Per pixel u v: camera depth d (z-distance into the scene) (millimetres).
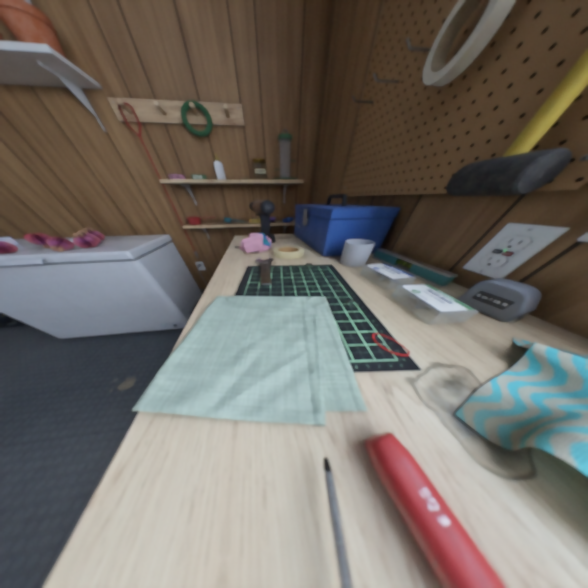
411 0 350
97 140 843
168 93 761
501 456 117
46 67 602
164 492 104
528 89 221
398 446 106
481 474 110
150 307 1036
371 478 109
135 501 101
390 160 453
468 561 72
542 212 235
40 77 658
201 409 138
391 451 103
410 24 358
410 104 380
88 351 1104
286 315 250
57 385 903
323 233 492
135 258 789
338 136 731
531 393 152
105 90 735
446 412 142
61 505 547
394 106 420
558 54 198
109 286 879
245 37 680
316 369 172
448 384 162
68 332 1121
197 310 275
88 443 686
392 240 507
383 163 478
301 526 93
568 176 201
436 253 384
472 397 150
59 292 868
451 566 72
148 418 140
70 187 969
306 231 644
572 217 213
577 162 195
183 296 1189
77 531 92
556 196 222
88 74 700
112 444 682
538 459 116
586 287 209
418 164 379
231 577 81
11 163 867
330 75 733
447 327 234
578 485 105
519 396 149
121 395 853
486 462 115
